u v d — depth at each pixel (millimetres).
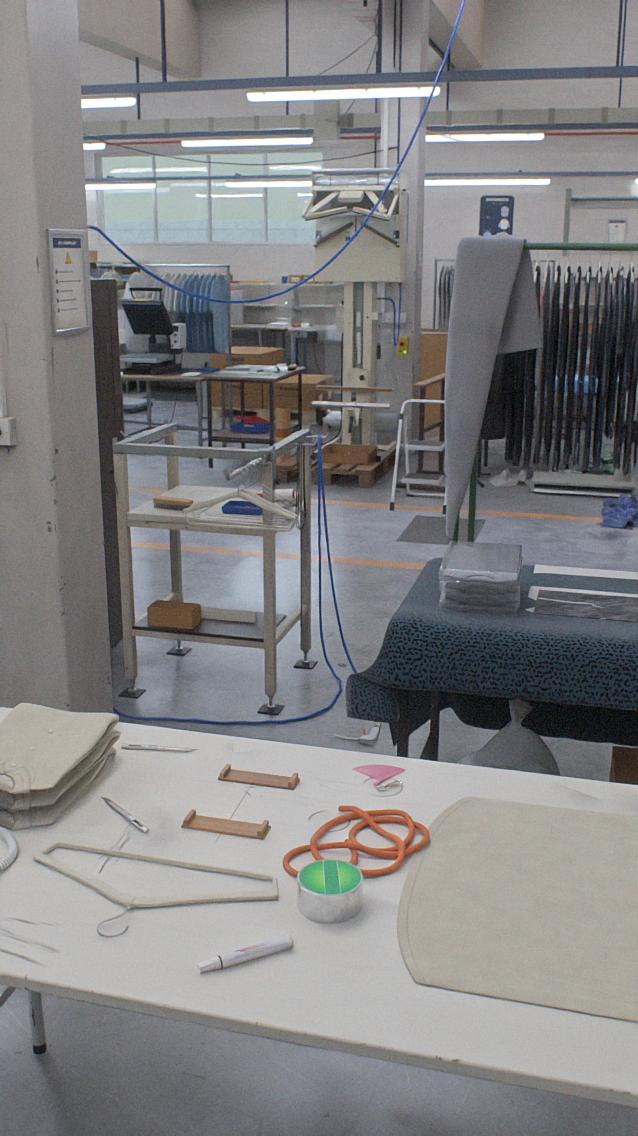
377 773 2029
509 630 2969
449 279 12801
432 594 3284
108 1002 1423
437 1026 1363
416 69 8967
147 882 1675
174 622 4411
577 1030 1356
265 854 1756
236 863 1730
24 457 3500
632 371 4644
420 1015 1383
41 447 3473
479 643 2966
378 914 1597
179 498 4351
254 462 3927
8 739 1974
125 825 1842
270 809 1899
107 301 4667
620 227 12749
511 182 12756
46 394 3419
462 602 3125
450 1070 1310
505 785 1988
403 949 1508
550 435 4909
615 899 1627
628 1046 1327
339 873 1617
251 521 4171
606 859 1737
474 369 4303
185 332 10060
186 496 4589
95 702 3916
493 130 11316
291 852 1744
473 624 3009
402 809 1901
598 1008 1389
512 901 1623
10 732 2004
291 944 1511
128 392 14158
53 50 3268
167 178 13838
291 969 1472
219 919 1583
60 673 3692
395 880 1685
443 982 1441
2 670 3752
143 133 12293
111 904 1617
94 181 14101
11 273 3335
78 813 1880
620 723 3690
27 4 3105
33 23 3146
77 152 3467
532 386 4838
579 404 4670
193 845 1782
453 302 4285
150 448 4194
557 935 1542
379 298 8957
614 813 1889
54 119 3310
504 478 8857
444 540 6995
